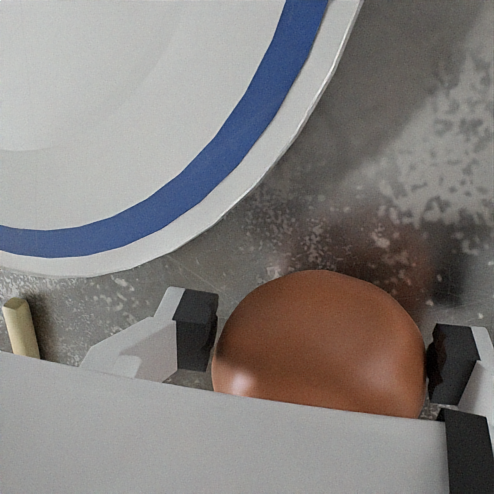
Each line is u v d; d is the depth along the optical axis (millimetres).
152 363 136
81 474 85
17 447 88
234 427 97
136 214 170
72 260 187
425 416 184
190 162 155
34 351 239
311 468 90
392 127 143
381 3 129
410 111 140
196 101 148
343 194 158
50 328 235
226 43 138
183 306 143
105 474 85
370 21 133
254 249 177
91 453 89
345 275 153
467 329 141
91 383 104
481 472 85
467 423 99
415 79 136
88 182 176
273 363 131
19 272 199
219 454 91
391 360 131
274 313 137
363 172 152
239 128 144
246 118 142
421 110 138
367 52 137
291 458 91
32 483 82
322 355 129
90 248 182
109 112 165
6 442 89
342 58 140
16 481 82
